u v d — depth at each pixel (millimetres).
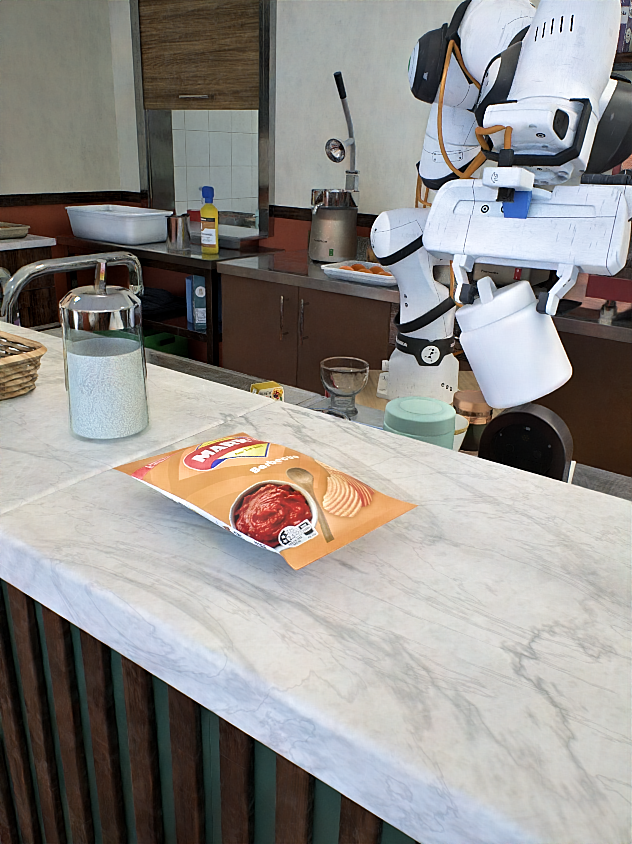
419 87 1101
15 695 1011
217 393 714
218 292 3239
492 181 634
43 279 3112
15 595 902
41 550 433
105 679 831
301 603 391
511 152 636
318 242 2769
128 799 907
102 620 403
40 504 487
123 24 3505
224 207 4530
